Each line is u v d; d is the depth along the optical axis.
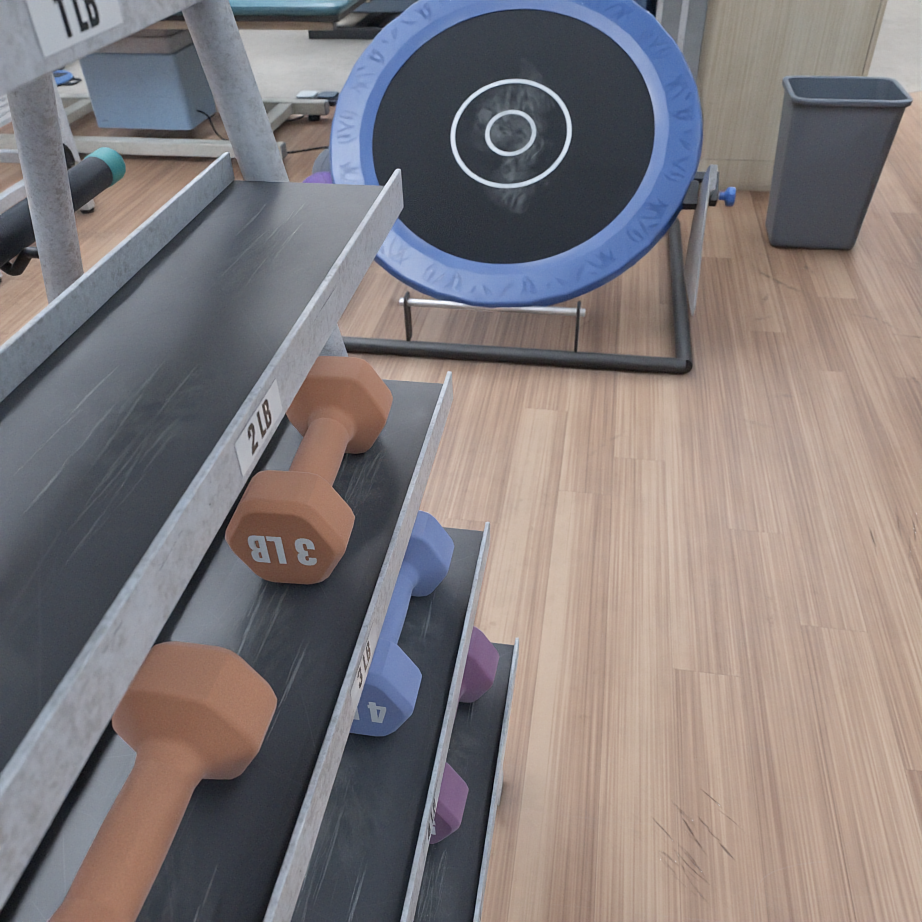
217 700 0.370
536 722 1.188
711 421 1.741
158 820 0.346
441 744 0.590
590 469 1.629
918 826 1.055
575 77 1.973
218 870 0.373
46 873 0.374
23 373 0.392
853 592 1.363
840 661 1.256
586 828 1.065
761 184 2.710
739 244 2.412
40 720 0.232
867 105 2.082
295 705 0.440
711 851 1.037
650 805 1.086
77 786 0.407
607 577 1.404
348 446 0.593
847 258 2.322
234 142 0.582
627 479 1.602
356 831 0.554
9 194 2.358
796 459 1.636
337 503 0.490
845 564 1.412
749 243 2.416
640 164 1.906
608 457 1.657
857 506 1.525
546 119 1.960
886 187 2.721
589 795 1.099
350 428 0.571
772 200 2.384
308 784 0.405
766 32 2.436
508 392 1.847
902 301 2.121
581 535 1.485
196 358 0.405
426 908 0.671
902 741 1.149
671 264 2.268
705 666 1.256
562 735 1.171
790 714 1.187
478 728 0.799
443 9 2.046
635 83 1.949
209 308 0.445
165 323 0.433
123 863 0.329
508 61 2.005
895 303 2.114
